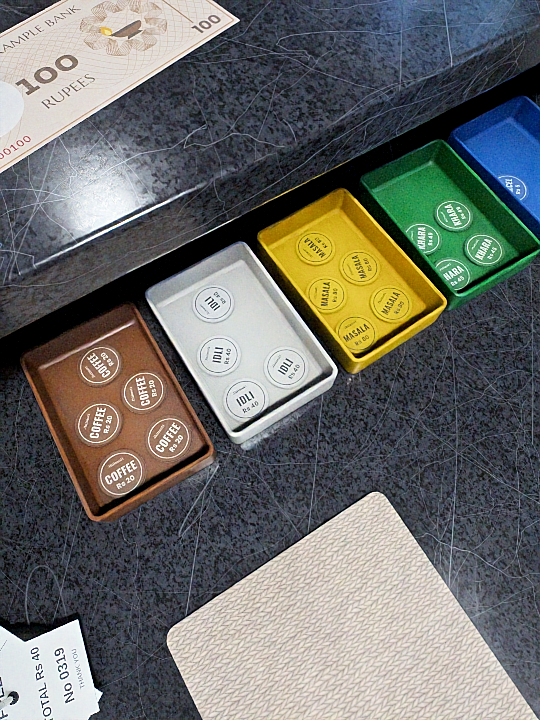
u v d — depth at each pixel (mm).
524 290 439
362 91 198
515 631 339
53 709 308
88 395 394
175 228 190
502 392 403
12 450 381
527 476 378
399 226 425
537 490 374
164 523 363
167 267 444
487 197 446
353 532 358
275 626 335
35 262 167
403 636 334
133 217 175
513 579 351
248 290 432
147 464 375
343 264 440
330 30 211
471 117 516
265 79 200
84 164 183
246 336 415
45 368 403
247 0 218
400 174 477
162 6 216
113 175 181
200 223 196
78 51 205
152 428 382
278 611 339
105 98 195
